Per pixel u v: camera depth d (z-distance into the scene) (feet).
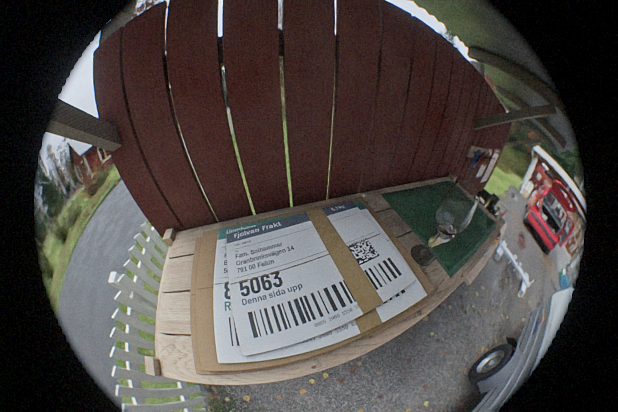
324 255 1.056
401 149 1.597
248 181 1.322
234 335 0.663
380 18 0.598
